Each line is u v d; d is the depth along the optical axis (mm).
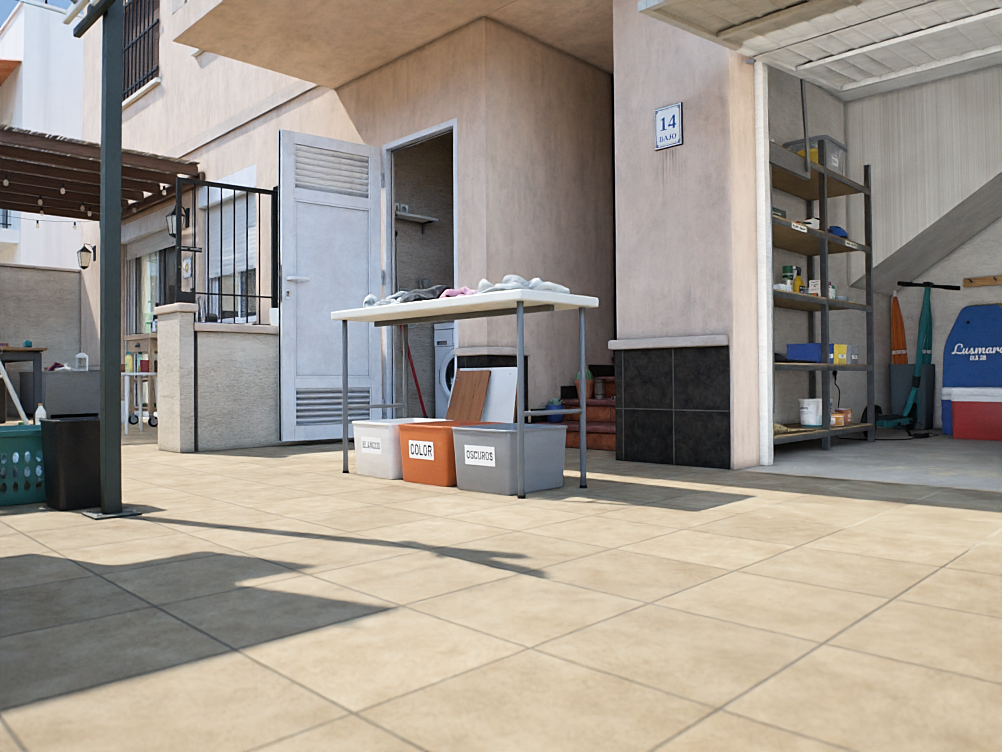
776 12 3088
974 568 1660
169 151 8102
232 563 1774
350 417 5194
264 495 2831
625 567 1716
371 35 4934
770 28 3299
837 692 1017
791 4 3043
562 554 1850
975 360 5755
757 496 2719
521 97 4908
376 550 1907
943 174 5261
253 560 1804
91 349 9888
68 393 8974
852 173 5701
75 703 994
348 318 3435
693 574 1648
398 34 4925
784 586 1543
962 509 2398
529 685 1056
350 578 1637
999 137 5018
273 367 4961
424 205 5863
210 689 1044
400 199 5699
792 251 5014
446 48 4933
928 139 5328
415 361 5783
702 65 3626
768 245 3693
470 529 2168
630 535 2066
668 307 3761
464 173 4809
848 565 1707
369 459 3378
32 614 1379
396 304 3175
